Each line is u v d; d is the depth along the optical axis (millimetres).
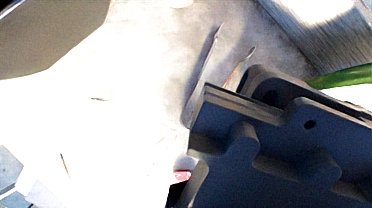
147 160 302
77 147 285
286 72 352
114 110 297
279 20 345
